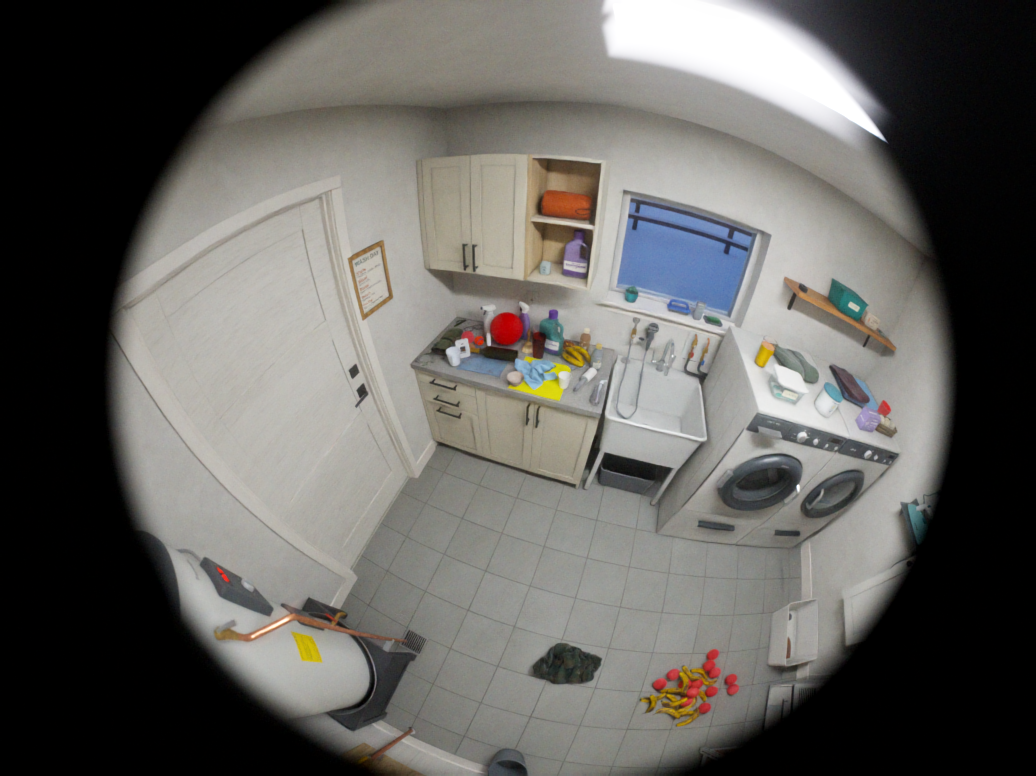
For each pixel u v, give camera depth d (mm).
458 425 2183
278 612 577
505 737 824
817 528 1390
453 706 977
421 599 1543
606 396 2360
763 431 1075
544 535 1963
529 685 1143
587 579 1716
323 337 1218
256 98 296
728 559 1716
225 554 622
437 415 2195
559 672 1171
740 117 636
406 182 1332
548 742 798
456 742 757
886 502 834
